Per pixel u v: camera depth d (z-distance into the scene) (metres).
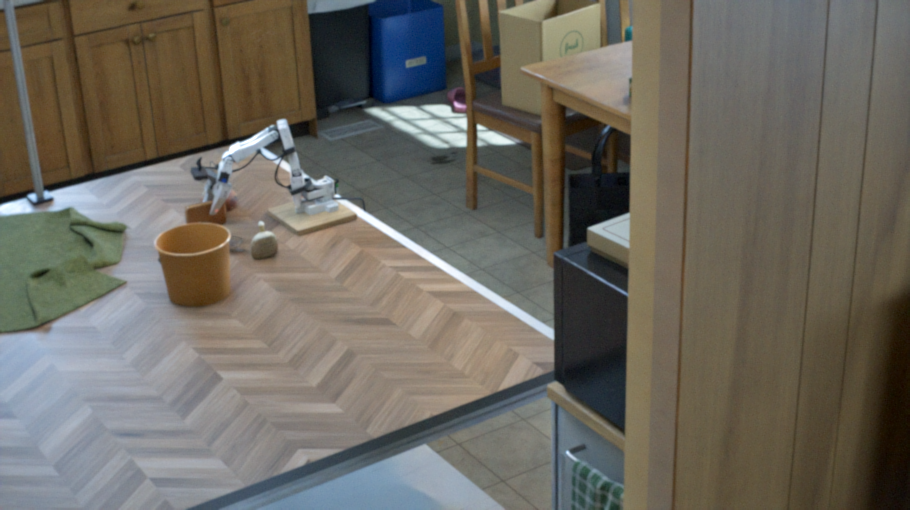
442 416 2.861
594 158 4.896
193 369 3.049
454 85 6.963
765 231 2.038
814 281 2.142
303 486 2.736
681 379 2.054
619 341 2.484
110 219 3.795
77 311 3.315
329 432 2.804
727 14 1.844
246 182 3.992
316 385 2.970
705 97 1.876
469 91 5.364
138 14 5.668
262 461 2.719
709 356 2.070
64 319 3.280
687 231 1.949
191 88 5.924
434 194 5.744
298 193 3.690
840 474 2.369
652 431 2.146
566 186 5.769
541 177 5.224
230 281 3.428
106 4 5.579
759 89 1.927
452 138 6.307
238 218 3.767
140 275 3.477
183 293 3.301
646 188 1.996
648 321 2.079
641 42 1.915
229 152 3.640
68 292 3.399
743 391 2.143
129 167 5.994
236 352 3.110
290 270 3.471
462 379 2.971
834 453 2.340
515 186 5.341
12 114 5.537
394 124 6.497
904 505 2.520
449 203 5.656
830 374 2.250
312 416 2.860
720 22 1.842
